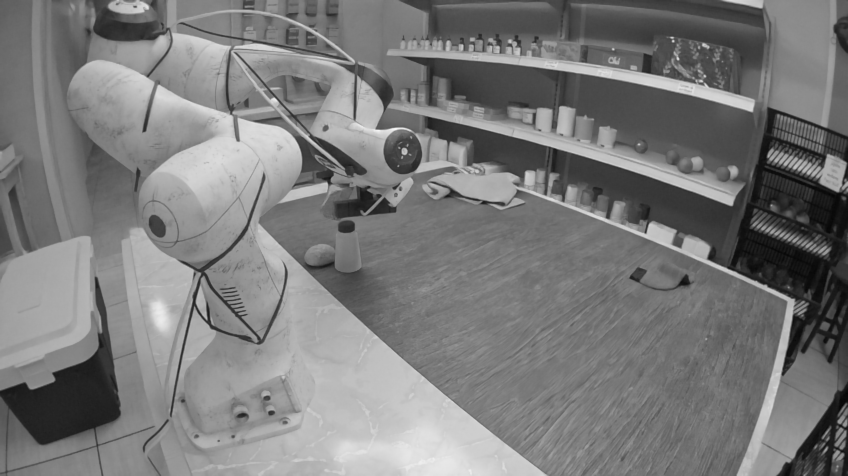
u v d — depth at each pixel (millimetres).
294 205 1286
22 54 1379
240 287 446
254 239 426
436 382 632
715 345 696
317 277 903
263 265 454
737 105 1047
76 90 380
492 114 1966
